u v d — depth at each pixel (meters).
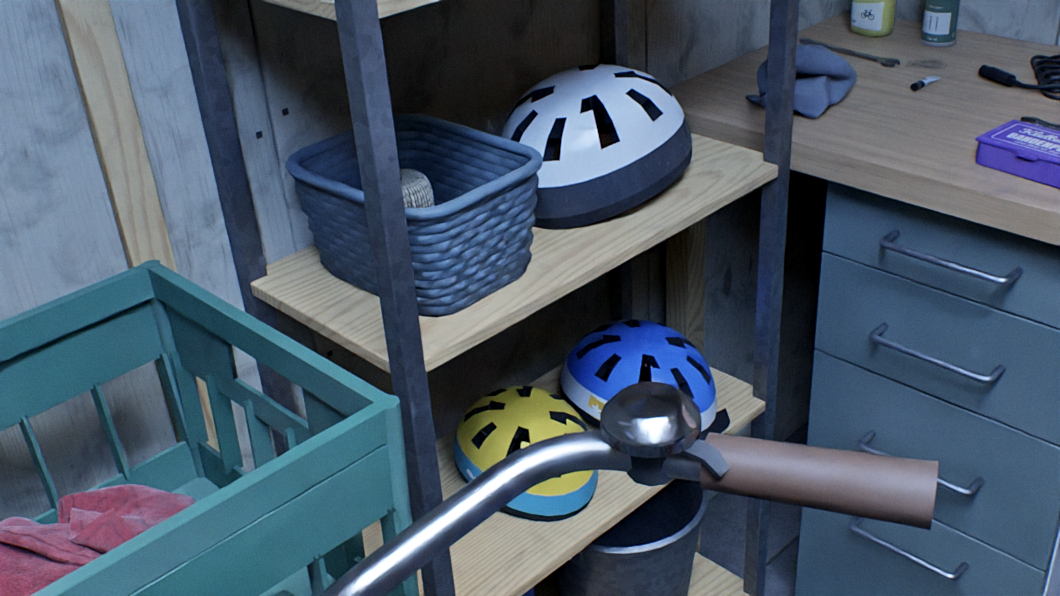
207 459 1.068
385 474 0.793
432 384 1.500
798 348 2.222
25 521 0.949
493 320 1.104
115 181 1.068
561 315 1.649
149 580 0.675
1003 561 1.515
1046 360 1.347
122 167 1.068
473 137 1.192
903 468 0.556
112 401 1.163
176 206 1.141
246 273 1.197
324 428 0.863
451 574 1.184
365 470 0.777
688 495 1.697
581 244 1.233
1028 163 1.293
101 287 0.961
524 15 1.397
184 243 1.162
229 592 0.726
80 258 1.086
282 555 0.749
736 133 1.506
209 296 0.931
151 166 1.107
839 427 1.630
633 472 0.604
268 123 1.186
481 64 1.373
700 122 1.543
